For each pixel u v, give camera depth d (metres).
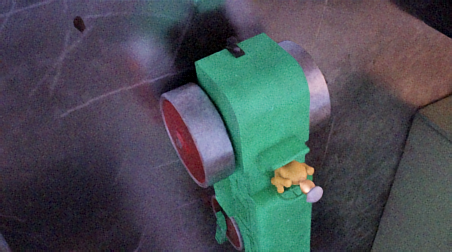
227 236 0.221
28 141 0.155
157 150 0.185
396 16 0.210
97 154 0.172
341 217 0.295
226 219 0.209
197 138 0.148
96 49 0.148
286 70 0.147
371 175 0.283
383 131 0.261
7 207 0.166
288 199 0.158
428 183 0.274
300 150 0.152
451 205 0.264
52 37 0.139
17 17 0.131
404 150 0.283
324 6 0.185
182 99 0.153
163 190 0.200
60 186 0.172
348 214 0.298
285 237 0.180
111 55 0.152
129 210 0.197
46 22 0.135
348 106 0.231
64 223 0.183
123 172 0.183
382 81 0.233
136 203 0.197
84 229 0.190
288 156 0.151
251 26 0.173
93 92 0.156
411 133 0.273
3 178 0.158
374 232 0.333
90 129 0.164
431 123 0.258
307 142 0.232
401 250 0.315
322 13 0.187
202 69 0.151
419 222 0.291
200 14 0.159
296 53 0.163
